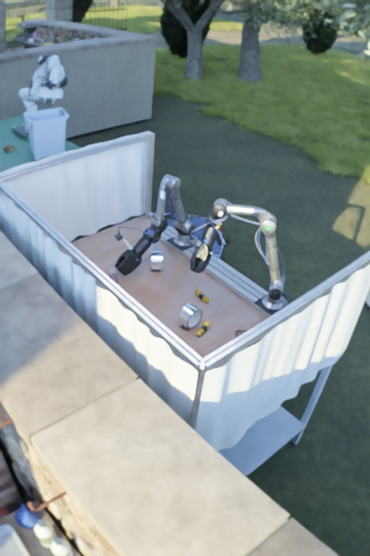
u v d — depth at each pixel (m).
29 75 5.323
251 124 6.841
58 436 1.197
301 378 1.890
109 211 2.877
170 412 1.295
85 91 6.006
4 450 2.135
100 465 1.140
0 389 1.300
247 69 9.112
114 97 6.370
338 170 5.779
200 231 4.168
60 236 1.797
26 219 1.931
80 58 5.663
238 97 7.999
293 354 1.697
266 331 1.487
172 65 9.793
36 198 2.457
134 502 1.062
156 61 10.137
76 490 1.073
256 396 1.687
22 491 2.273
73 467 1.126
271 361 1.602
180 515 1.042
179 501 1.074
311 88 9.257
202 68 9.055
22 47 12.204
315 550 0.964
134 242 2.797
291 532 1.009
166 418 1.277
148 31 14.443
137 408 1.297
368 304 3.773
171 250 2.758
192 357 1.356
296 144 6.432
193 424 1.484
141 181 2.902
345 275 1.727
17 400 1.276
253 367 1.485
